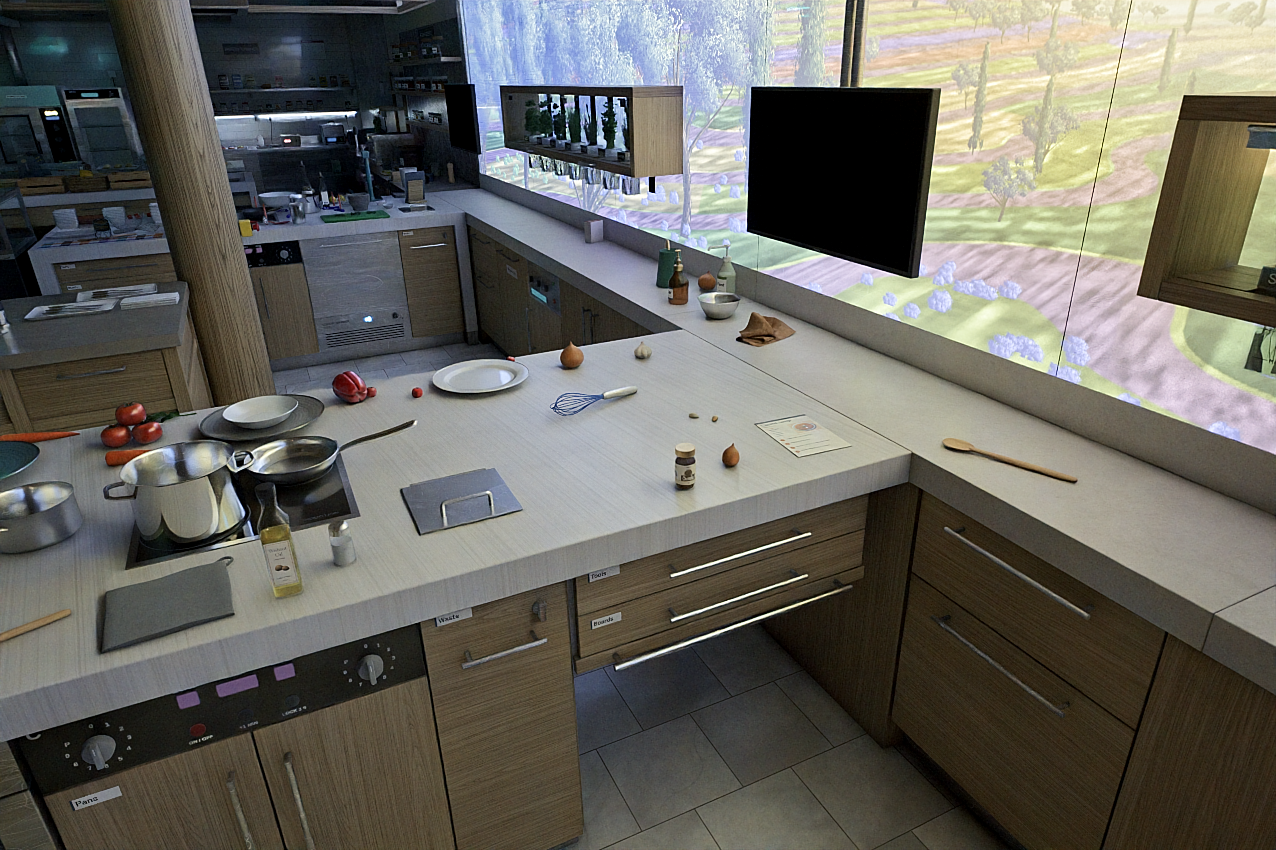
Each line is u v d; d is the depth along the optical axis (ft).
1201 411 5.453
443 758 5.307
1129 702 4.881
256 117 36.640
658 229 12.254
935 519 6.100
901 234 6.443
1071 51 5.786
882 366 7.867
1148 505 5.303
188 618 4.333
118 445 6.438
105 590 4.654
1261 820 4.290
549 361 8.205
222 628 4.309
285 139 35.807
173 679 4.202
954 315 7.264
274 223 16.348
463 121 17.917
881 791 6.888
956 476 5.753
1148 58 5.317
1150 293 4.836
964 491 5.711
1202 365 5.388
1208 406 5.405
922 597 6.410
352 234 16.541
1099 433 6.166
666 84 11.167
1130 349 5.823
